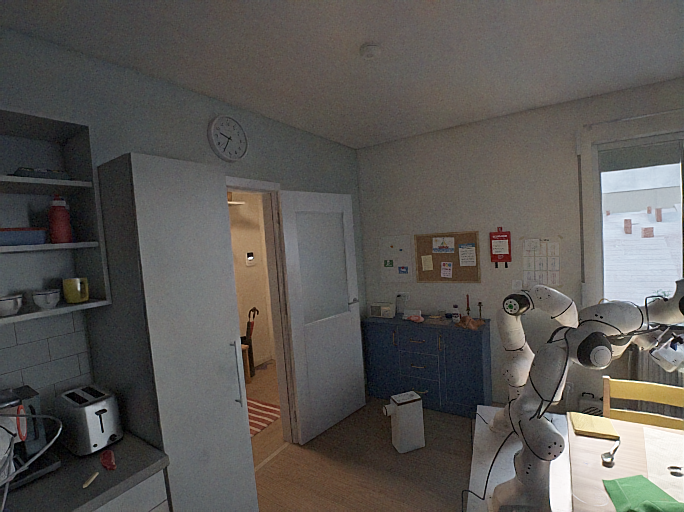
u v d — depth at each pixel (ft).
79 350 4.725
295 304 8.422
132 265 3.848
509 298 5.012
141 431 4.153
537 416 3.528
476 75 6.621
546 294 4.776
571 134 8.346
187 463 4.115
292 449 8.411
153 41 4.738
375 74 6.327
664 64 6.439
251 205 14.416
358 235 11.775
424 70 6.288
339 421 9.579
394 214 11.233
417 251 10.869
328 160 10.321
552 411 9.123
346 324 9.793
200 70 5.678
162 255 3.948
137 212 3.714
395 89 7.062
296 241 8.466
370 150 11.500
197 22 4.419
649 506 3.081
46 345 4.398
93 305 4.055
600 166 8.414
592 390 8.581
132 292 3.910
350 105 7.778
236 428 4.782
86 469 3.580
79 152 4.263
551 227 8.788
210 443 4.409
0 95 4.039
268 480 7.332
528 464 3.541
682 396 4.784
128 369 4.175
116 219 3.972
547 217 8.818
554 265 8.825
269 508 6.524
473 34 5.171
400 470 7.366
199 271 4.365
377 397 10.822
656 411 7.543
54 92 4.533
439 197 10.356
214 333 4.529
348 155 11.350
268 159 8.125
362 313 11.864
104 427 3.933
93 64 4.952
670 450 3.870
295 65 5.781
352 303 9.670
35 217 4.295
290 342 8.416
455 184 10.055
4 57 4.066
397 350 10.156
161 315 3.916
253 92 6.710
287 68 5.863
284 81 6.345
